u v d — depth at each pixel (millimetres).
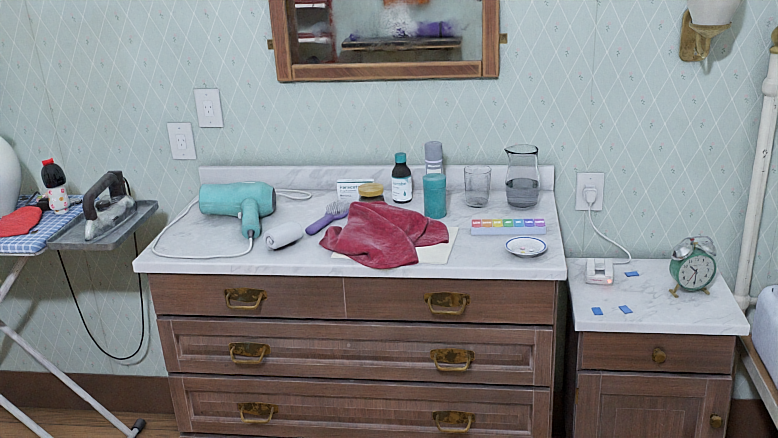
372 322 1858
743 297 2162
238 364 1947
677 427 2017
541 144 2128
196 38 2135
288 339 1904
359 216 1893
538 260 1745
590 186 2152
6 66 2246
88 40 2179
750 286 2220
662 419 2012
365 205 1895
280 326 1882
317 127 2195
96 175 2356
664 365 1944
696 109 2033
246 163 2272
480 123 2127
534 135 2120
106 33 2164
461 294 1776
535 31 2005
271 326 1886
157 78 2199
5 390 2763
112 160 2327
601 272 2073
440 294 1783
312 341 1896
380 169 2176
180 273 1857
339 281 1807
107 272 2498
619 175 2135
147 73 2197
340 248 1797
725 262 2199
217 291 1864
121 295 2529
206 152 2274
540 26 1999
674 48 1977
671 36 1966
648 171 2120
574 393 2054
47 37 2192
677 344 1914
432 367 1873
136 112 2251
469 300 1780
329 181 2212
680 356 1927
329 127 2191
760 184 2025
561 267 1708
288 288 1834
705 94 2014
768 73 1922
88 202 2013
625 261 2190
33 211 2106
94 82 2230
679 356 1927
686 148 2079
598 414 2032
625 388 1987
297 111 2184
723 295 1988
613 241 2190
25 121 2312
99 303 2554
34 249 1974
